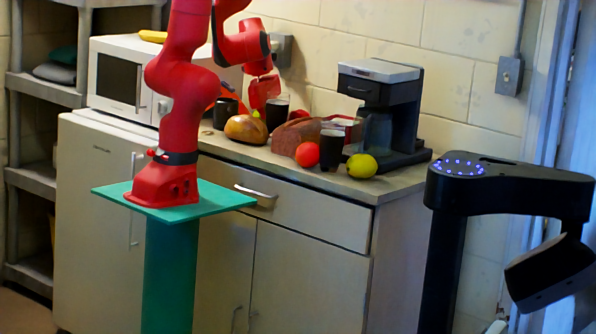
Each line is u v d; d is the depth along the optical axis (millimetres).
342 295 3058
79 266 3774
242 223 3263
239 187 3195
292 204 3124
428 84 3385
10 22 4065
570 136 3245
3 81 4105
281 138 3209
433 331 1353
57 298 3884
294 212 3124
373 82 3069
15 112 4111
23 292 4278
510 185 1307
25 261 4330
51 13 4205
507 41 3188
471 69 3279
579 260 1321
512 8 3161
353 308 3040
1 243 4285
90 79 3756
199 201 3038
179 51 2957
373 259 2993
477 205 1294
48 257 4393
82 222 3725
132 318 3635
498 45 3209
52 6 4201
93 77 3744
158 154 2990
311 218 3087
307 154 3079
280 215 3160
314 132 3211
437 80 3362
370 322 3056
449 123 3358
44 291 4146
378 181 3042
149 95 3579
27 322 4017
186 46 2931
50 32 4223
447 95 3347
